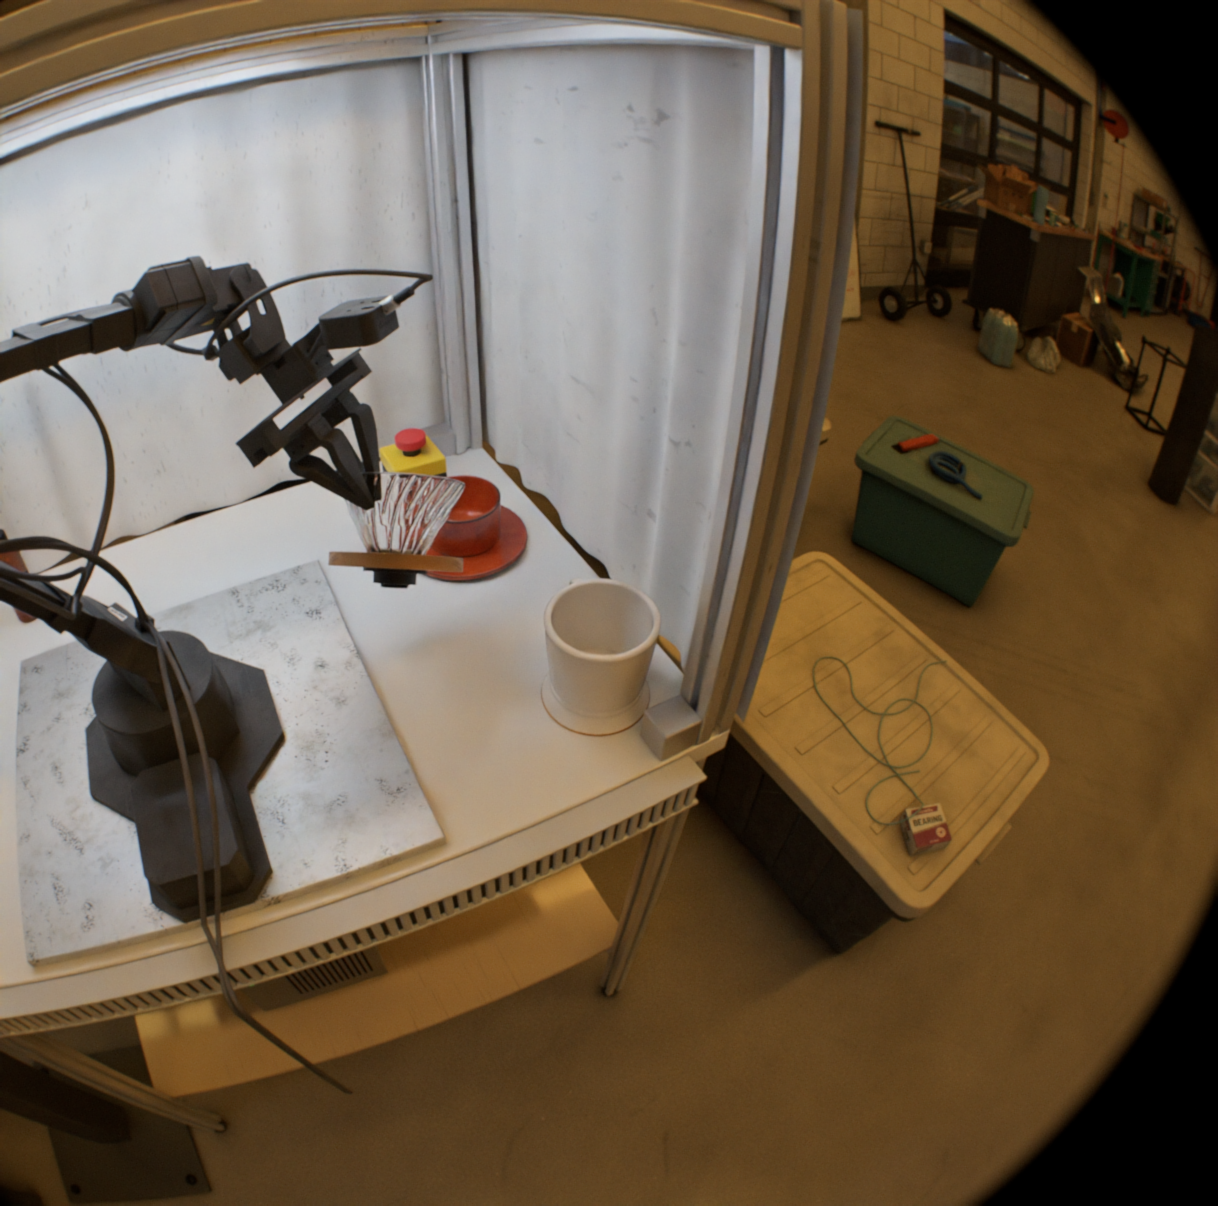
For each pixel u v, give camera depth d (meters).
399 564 0.587
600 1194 0.866
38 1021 0.433
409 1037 1.129
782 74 0.299
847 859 0.999
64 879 0.514
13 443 0.758
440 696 0.692
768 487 0.458
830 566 1.491
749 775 1.276
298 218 0.772
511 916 1.102
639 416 0.656
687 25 0.245
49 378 0.741
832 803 1.045
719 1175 0.865
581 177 0.592
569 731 0.654
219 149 0.677
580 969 1.228
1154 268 4.972
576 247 0.648
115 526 0.907
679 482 0.623
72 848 0.539
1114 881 1.116
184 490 0.927
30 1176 0.760
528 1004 1.177
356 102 0.707
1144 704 1.503
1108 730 1.465
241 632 0.750
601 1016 1.149
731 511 0.495
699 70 0.397
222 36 0.184
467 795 0.606
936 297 3.951
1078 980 0.962
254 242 0.776
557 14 0.227
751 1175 0.853
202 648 0.617
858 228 3.739
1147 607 1.820
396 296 0.484
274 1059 0.898
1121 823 1.232
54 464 0.809
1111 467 2.576
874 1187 0.766
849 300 3.709
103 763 0.604
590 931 1.073
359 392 0.952
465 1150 0.950
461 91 0.705
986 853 0.948
